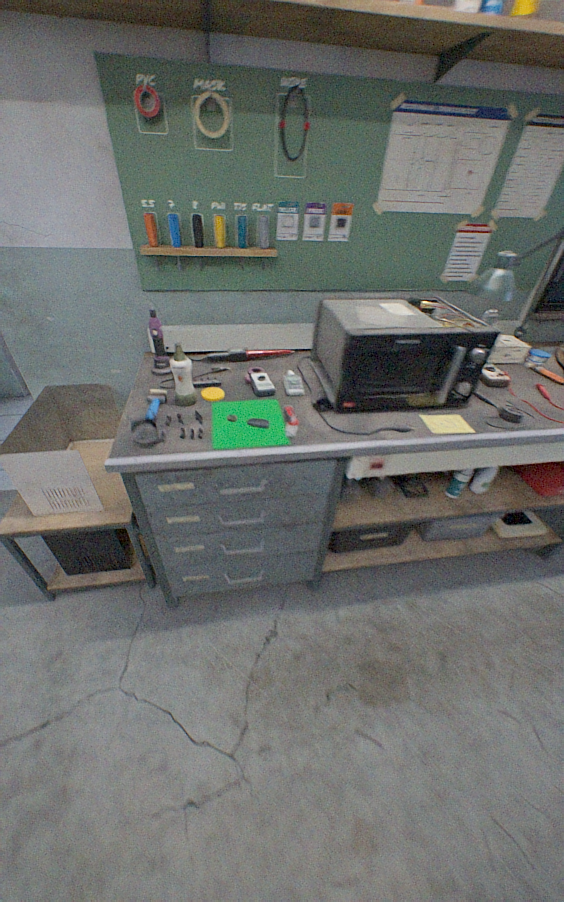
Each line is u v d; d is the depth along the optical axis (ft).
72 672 4.291
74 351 4.747
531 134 3.918
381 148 3.797
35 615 4.810
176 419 3.588
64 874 3.075
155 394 3.849
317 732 3.925
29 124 3.313
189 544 3.972
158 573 4.349
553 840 3.348
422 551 5.243
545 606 5.202
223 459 3.171
